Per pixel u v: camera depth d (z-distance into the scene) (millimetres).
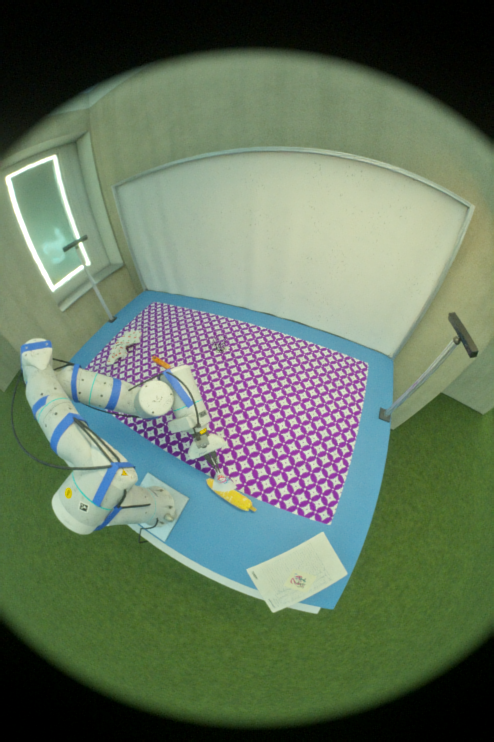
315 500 647
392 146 272
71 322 1171
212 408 856
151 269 1253
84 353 1071
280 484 685
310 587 464
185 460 732
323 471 706
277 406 861
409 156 272
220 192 670
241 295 1178
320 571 497
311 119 295
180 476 698
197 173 595
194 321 1177
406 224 481
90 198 825
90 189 747
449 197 284
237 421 824
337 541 557
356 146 347
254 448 762
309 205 611
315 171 471
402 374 1205
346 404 862
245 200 678
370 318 918
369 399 875
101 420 814
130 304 1346
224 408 857
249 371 962
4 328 632
